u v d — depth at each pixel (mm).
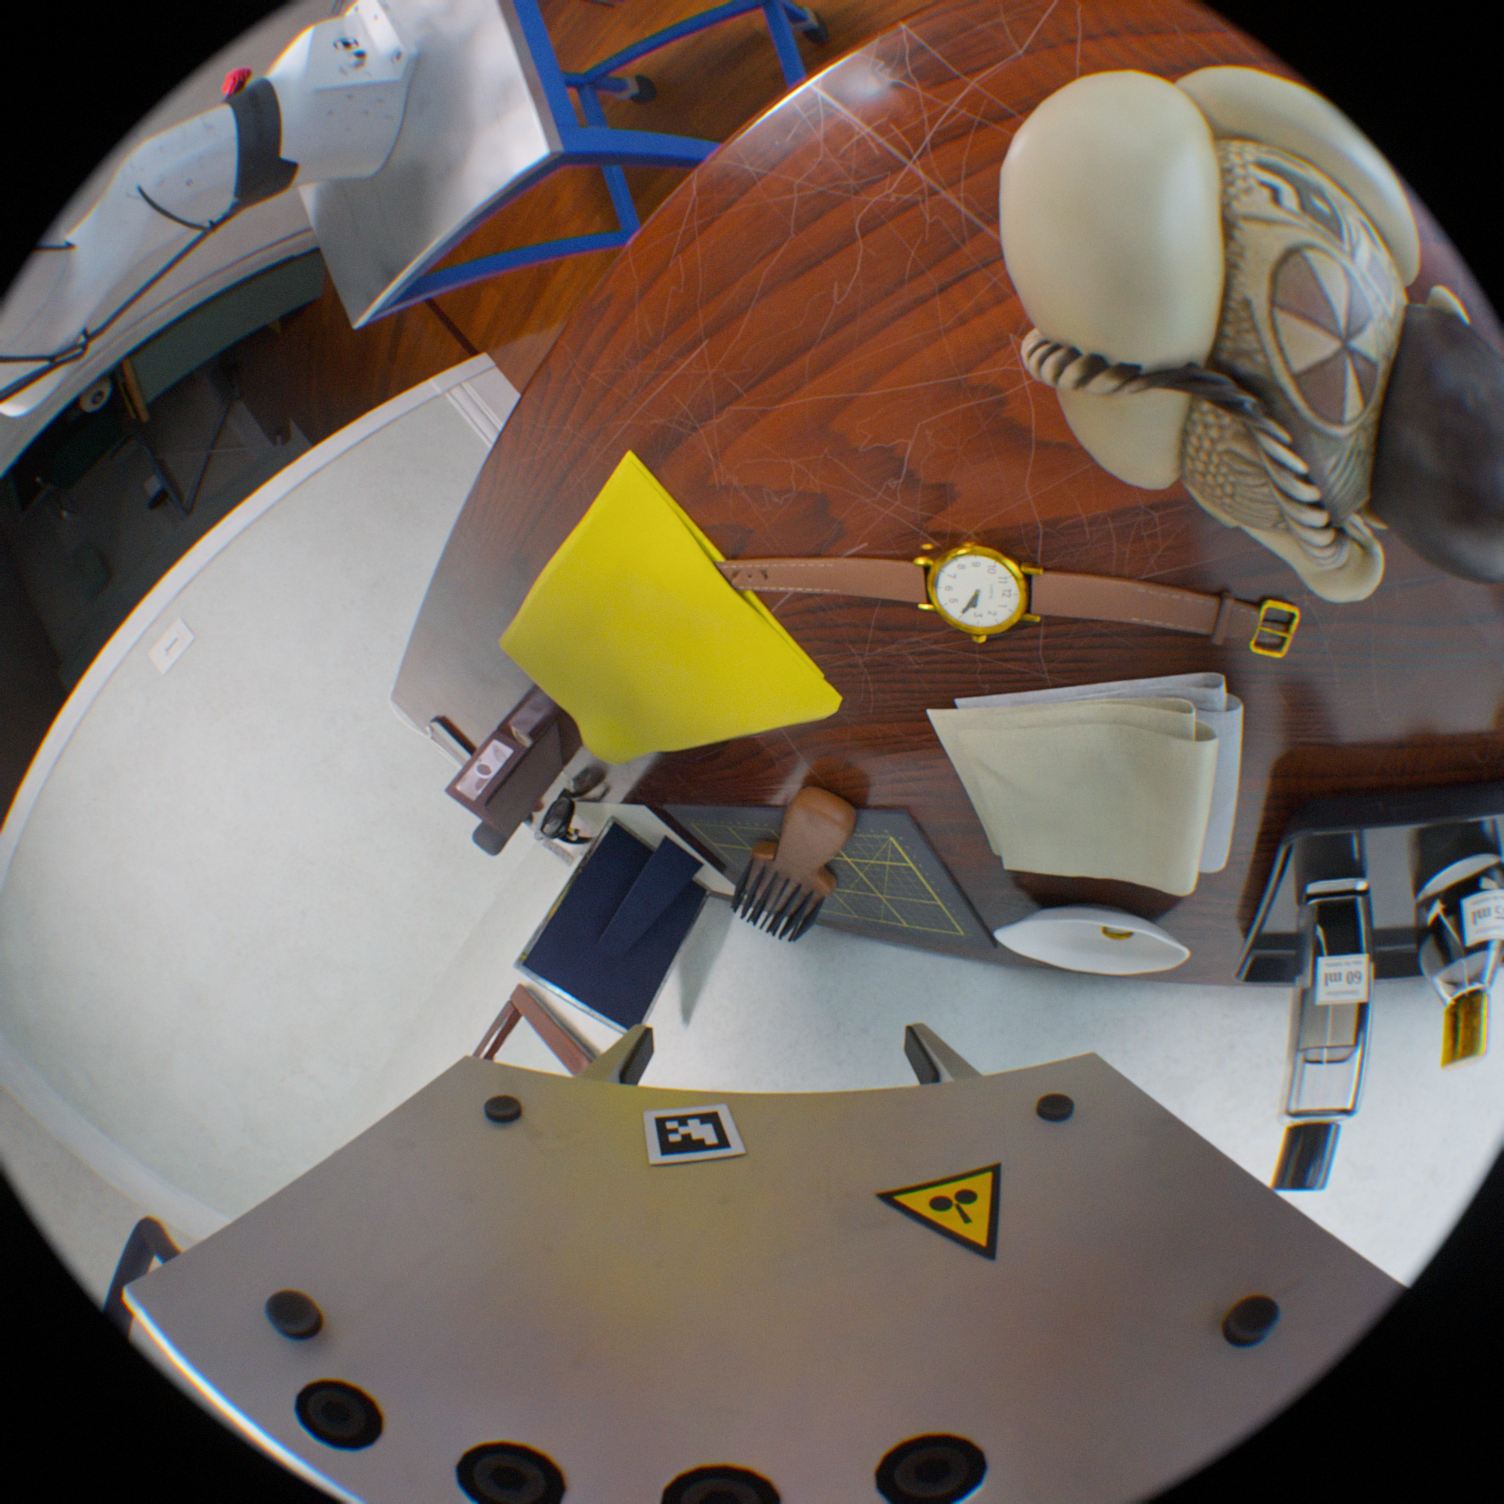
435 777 1051
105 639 1221
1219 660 106
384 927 927
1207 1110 178
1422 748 61
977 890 280
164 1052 460
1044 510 111
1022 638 145
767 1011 480
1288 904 138
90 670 443
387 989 906
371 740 951
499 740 542
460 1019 813
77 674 1072
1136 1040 251
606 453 169
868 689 201
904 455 121
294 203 469
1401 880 83
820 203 75
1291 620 83
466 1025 785
